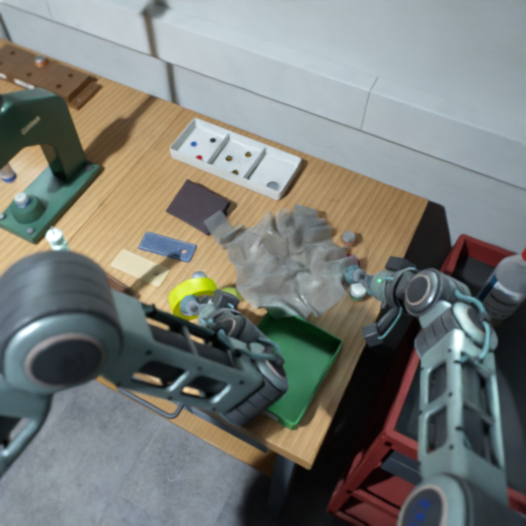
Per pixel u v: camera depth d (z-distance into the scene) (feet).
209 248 3.418
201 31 3.620
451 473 1.615
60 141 3.362
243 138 3.846
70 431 5.594
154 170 3.776
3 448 1.636
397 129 3.426
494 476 1.664
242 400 1.952
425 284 2.327
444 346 2.062
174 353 1.625
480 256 3.445
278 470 3.588
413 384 3.010
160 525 5.118
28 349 1.315
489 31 2.853
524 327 3.207
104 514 5.168
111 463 5.423
